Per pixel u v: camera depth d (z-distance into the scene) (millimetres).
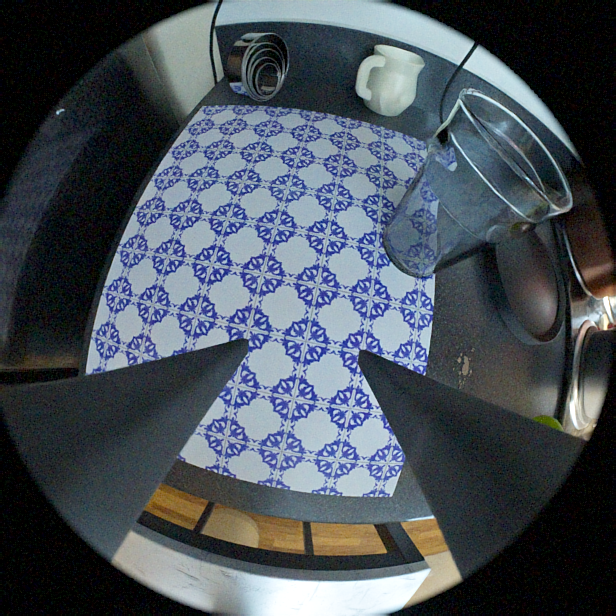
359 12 129
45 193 141
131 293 185
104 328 177
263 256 195
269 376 177
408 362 183
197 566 106
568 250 217
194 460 160
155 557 104
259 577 108
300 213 205
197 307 185
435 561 748
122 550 100
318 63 225
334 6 127
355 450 168
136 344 177
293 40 187
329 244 200
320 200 208
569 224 203
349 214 207
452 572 596
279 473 162
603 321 199
